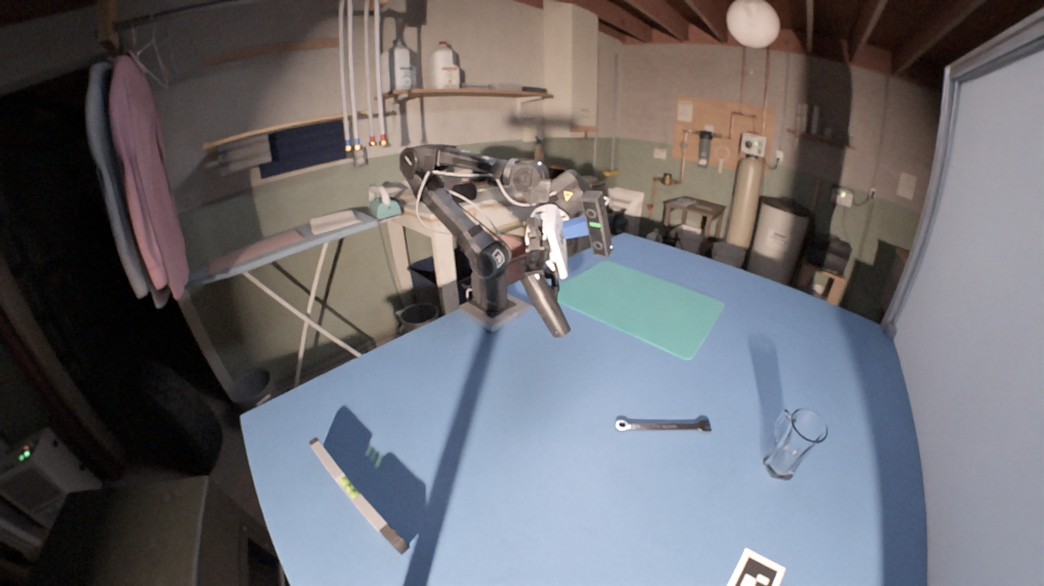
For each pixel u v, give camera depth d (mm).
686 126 2745
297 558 273
